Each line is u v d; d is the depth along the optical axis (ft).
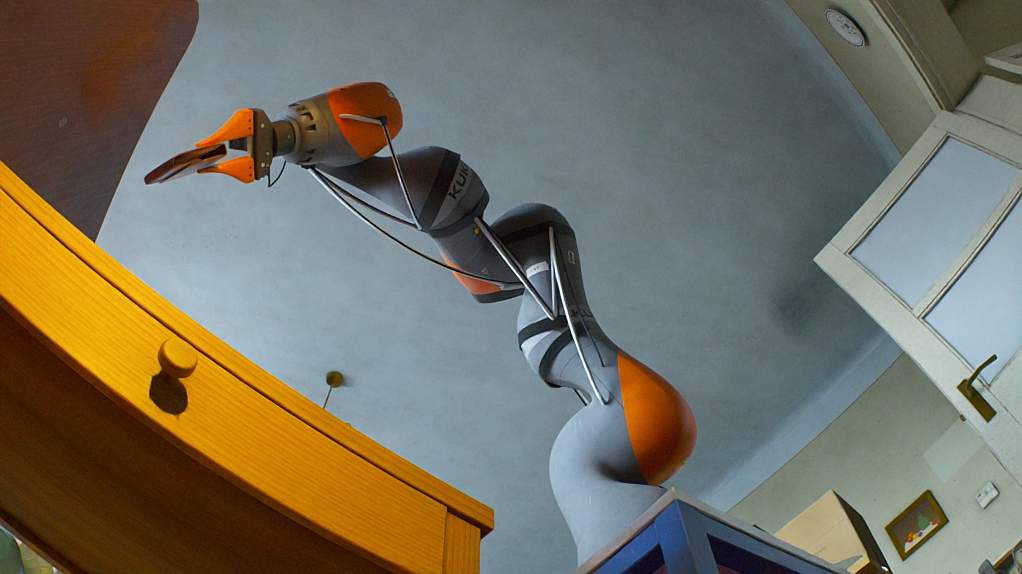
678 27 8.900
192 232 10.449
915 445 9.340
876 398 10.879
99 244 10.470
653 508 1.616
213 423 1.413
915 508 8.528
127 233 10.392
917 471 8.971
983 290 4.348
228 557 1.557
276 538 1.503
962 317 4.465
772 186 10.194
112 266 1.505
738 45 9.000
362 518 1.545
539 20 8.890
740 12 8.716
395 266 10.879
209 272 10.848
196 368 1.503
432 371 11.931
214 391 1.495
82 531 1.556
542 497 13.601
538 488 13.459
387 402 12.277
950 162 5.464
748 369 12.051
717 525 1.581
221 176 9.968
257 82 9.209
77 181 2.122
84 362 1.211
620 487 2.499
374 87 2.926
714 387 12.241
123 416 1.311
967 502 7.581
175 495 1.438
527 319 3.312
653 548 1.526
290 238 10.577
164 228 10.384
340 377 11.888
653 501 2.329
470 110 9.594
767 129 9.693
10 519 1.555
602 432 2.839
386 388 12.114
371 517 1.571
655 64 9.217
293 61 9.079
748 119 9.620
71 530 1.561
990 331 4.076
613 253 10.814
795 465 11.849
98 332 1.308
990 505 7.094
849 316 11.498
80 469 1.412
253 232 10.498
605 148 9.914
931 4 5.217
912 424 9.673
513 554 14.580
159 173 2.223
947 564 7.241
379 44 9.022
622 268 10.953
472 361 11.832
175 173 2.279
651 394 2.861
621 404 2.865
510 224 3.539
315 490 1.504
